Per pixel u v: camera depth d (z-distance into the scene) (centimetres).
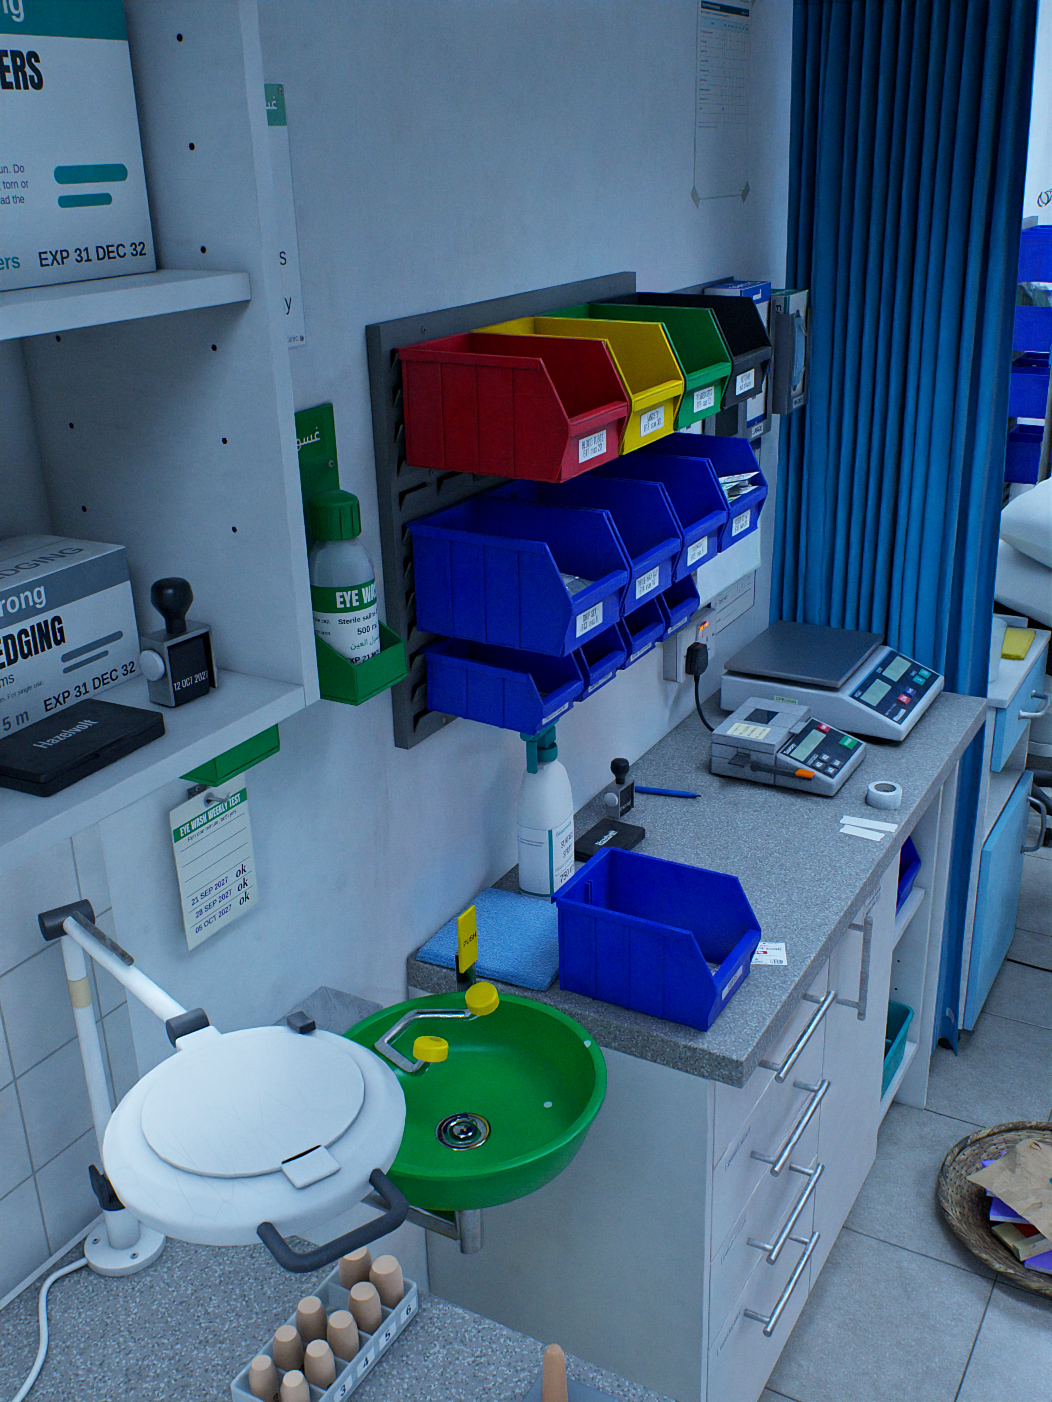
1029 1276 236.6
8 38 80.0
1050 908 351.9
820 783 210.7
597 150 182.7
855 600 256.4
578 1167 170.8
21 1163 120.9
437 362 144.5
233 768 124.3
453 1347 116.1
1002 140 219.8
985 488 243.1
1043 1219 235.9
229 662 104.8
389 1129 83.1
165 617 96.8
